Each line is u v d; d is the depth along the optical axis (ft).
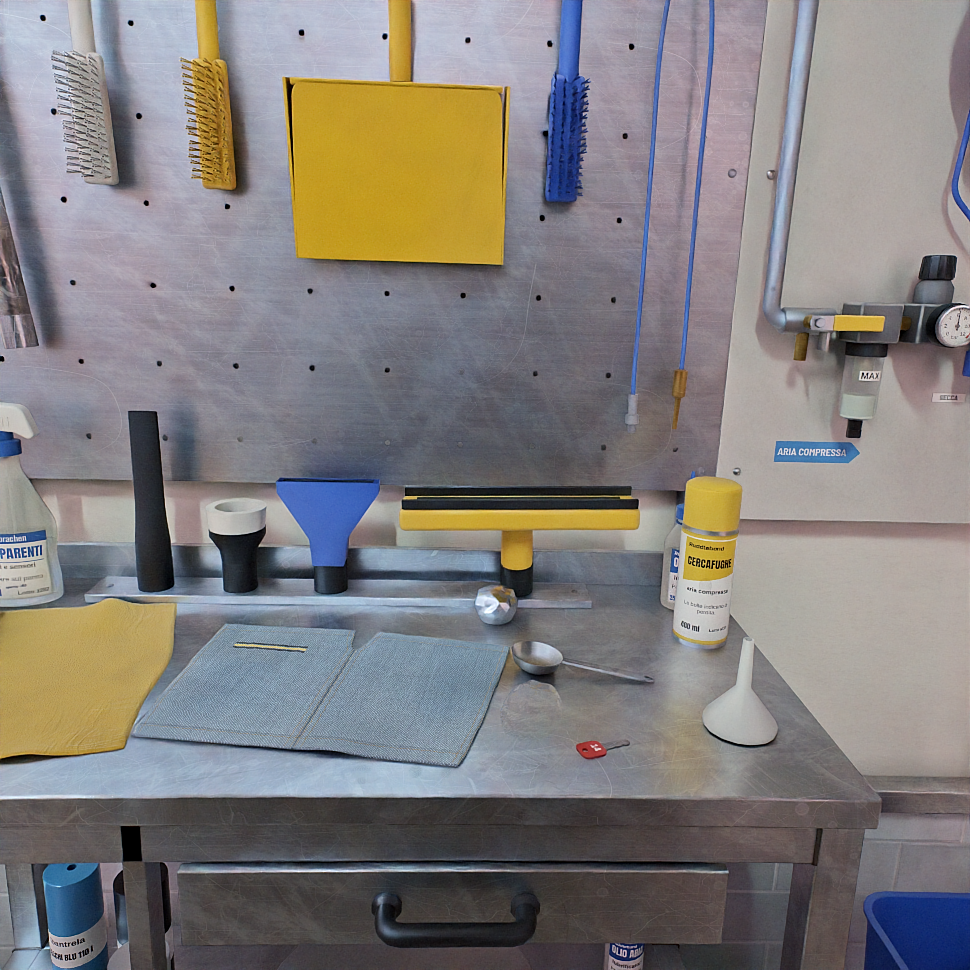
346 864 2.225
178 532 3.746
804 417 3.552
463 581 3.573
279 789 2.151
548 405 3.502
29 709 2.512
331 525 3.325
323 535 3.330
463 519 3.151
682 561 3.058
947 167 3.309
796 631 3.975
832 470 3.618
